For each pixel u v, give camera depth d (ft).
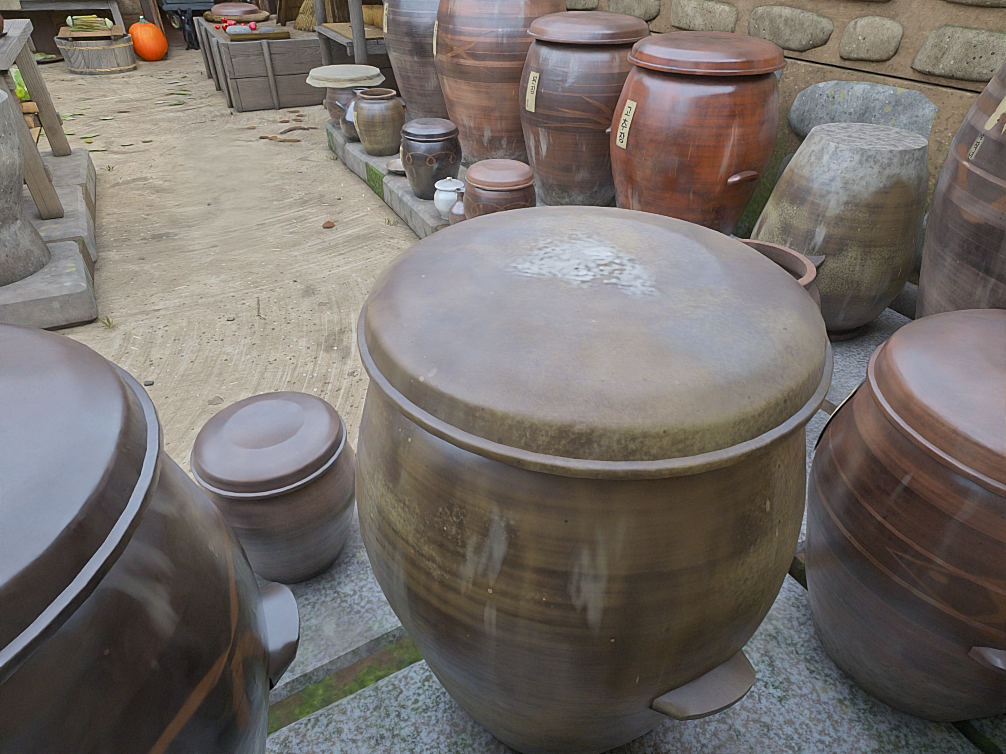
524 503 1.385
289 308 6.096
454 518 1.474
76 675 1.069
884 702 2.625
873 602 2.248
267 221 7.886
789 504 1.593
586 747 2.017
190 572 1.358
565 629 1.474
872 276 4.411
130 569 1.205
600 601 1.435
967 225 2.920
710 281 1.610
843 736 2.524
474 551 1.472
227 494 2.580
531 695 1.652
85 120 11.751
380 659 2.807
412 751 2.461
